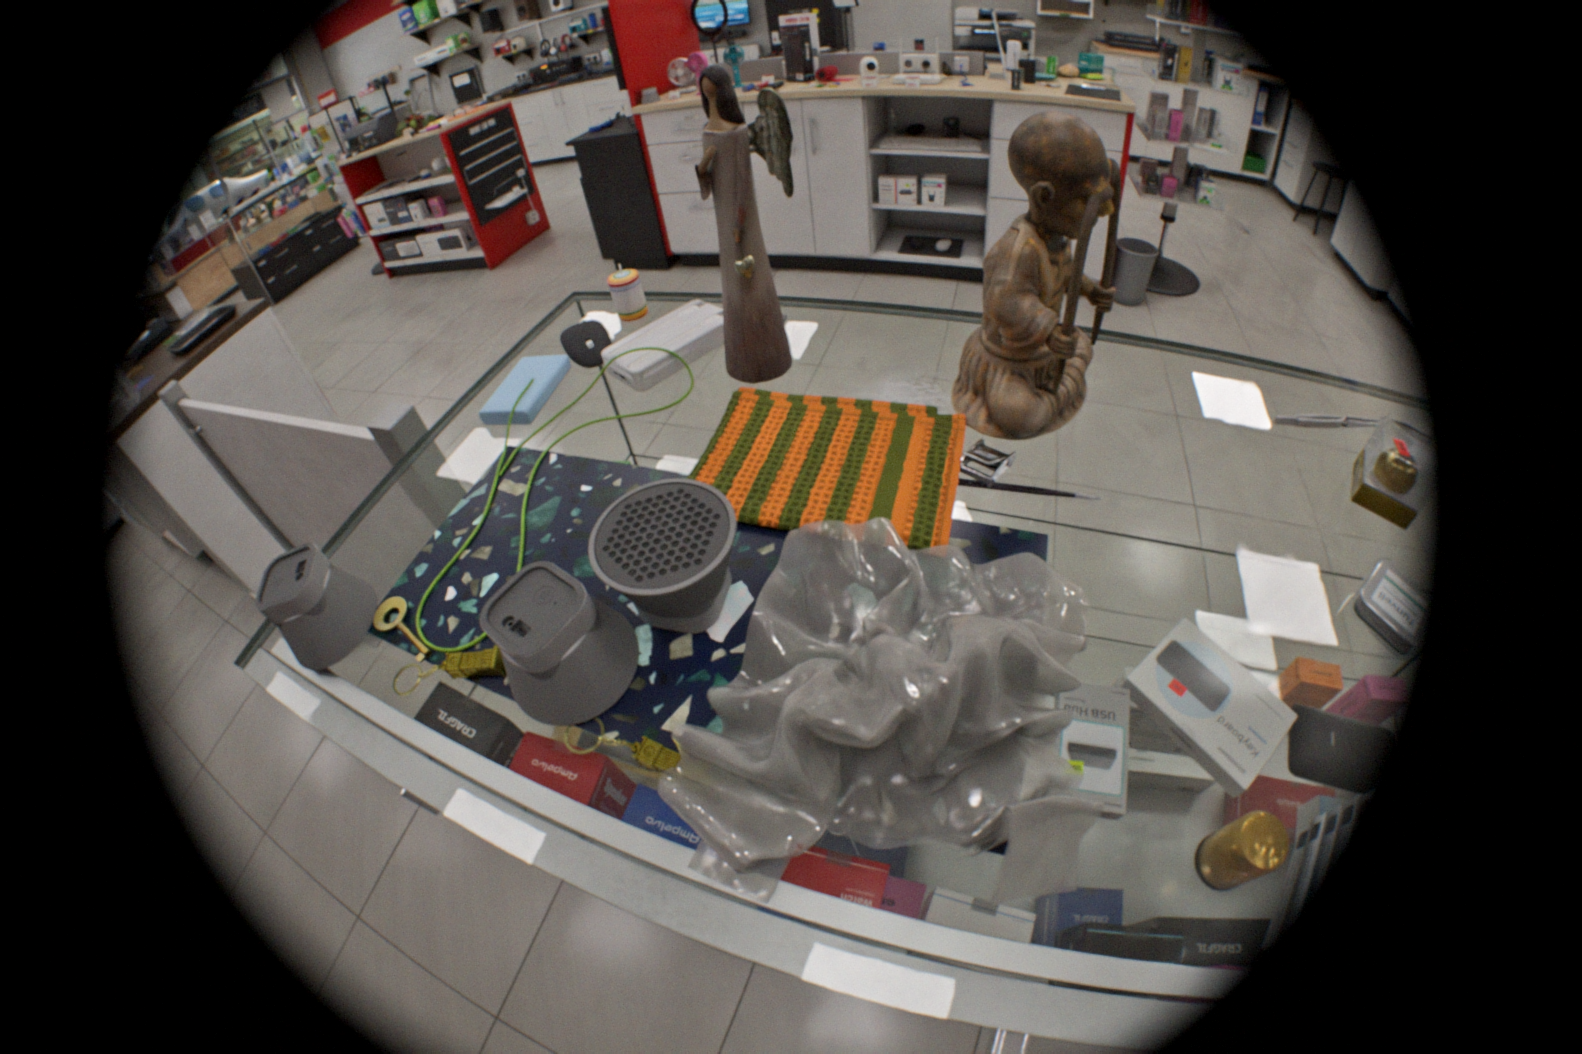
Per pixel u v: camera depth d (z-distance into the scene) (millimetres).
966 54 2202
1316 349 2074
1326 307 2308
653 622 411
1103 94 1916
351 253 4985
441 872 1157
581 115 5186
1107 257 453
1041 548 419
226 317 1274
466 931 1061
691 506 395
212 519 1290
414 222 3545
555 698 357
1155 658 624
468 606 450
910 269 2740
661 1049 886
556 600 357
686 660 396
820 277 2852
